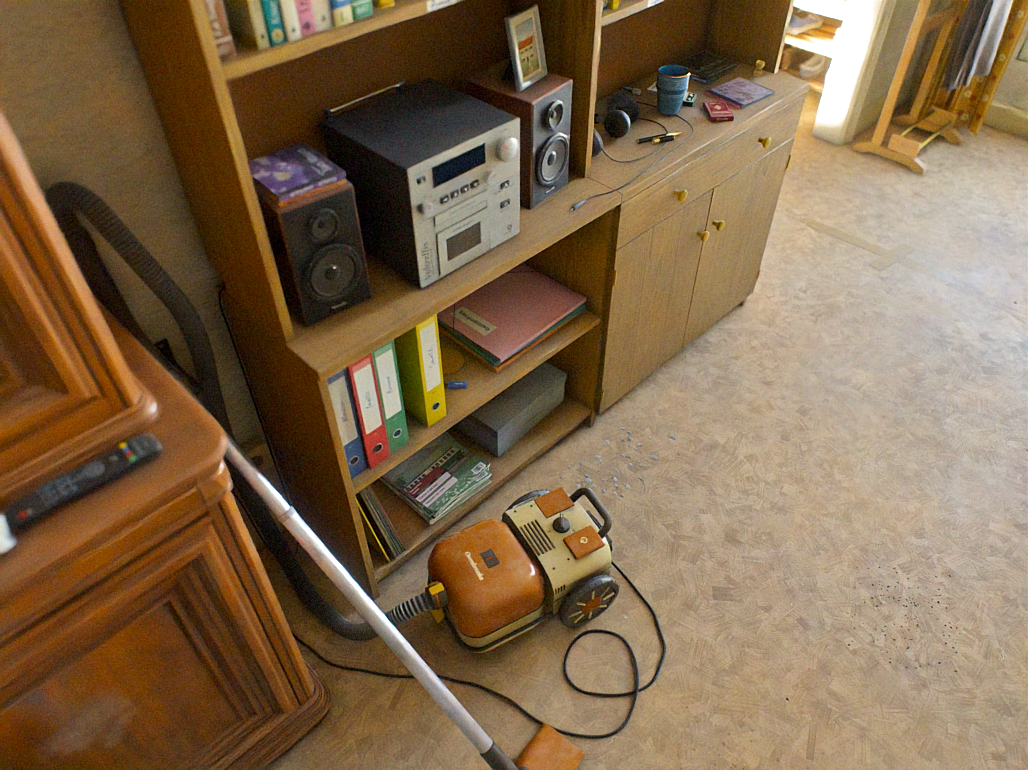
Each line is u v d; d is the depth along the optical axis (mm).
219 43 1065
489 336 1907
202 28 1012
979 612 1879
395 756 1653
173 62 1119
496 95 1576
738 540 2031
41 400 986
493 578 1718
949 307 2705
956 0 3245
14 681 1048
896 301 2731
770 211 2415
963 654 1804
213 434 1099
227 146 1132
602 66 2024
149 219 1373
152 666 1249
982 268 2864
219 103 1079
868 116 3602
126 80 1230
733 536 2040
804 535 2041
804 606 1895
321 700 1671
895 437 2281
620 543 2028
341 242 1363
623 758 1646
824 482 2165
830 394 2408
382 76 1548
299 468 1786
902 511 2092
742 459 2226
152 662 1244
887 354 2536
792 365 2503
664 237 2000
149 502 1026
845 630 1849
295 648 1526
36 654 1041
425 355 1603
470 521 2081
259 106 1391
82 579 1033
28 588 977
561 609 1775
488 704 1730
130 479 1043
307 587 1875
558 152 1677
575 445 2269
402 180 1345
